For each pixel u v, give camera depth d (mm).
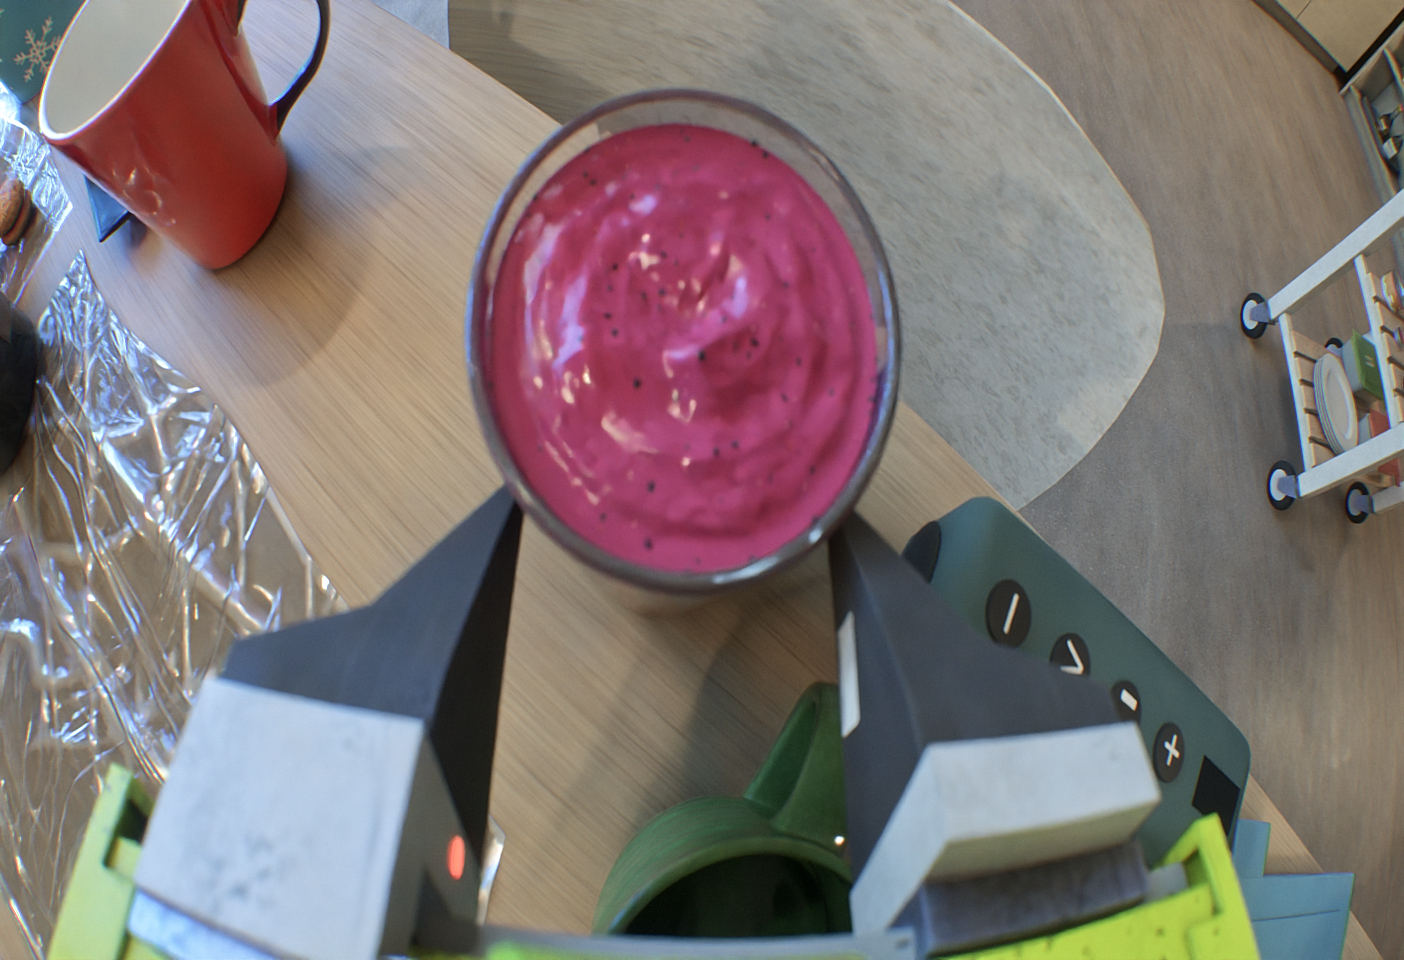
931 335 359
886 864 87
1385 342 748
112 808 64
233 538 225
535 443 114
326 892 58
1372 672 1089
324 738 70
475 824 96
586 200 126
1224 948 61
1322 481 951
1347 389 994
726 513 113
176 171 181
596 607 234
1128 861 74
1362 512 1105
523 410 115
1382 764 1034
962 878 75
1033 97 241
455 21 346
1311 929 209
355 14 284
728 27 306
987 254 305
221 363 239
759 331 120
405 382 245
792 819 152
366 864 61
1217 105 1438
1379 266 1472
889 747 91
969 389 359
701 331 120
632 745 225
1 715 189
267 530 227
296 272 251
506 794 217
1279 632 1080
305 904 57
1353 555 1156
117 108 139
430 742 76
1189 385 1179
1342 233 1448
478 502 238
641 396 117
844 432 120
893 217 330
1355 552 1159
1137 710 172
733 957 73
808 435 118
